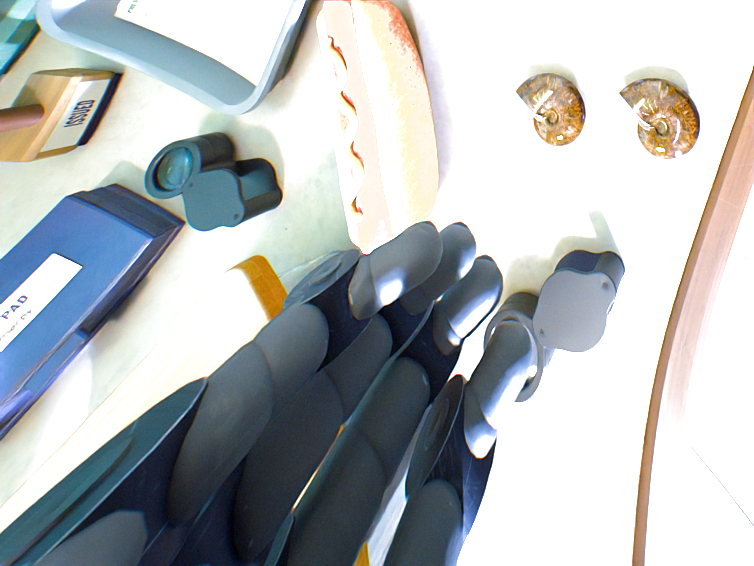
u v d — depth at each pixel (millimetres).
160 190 323
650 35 233
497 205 258
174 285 336
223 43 338
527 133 255
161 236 330
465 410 114
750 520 1012
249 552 89
